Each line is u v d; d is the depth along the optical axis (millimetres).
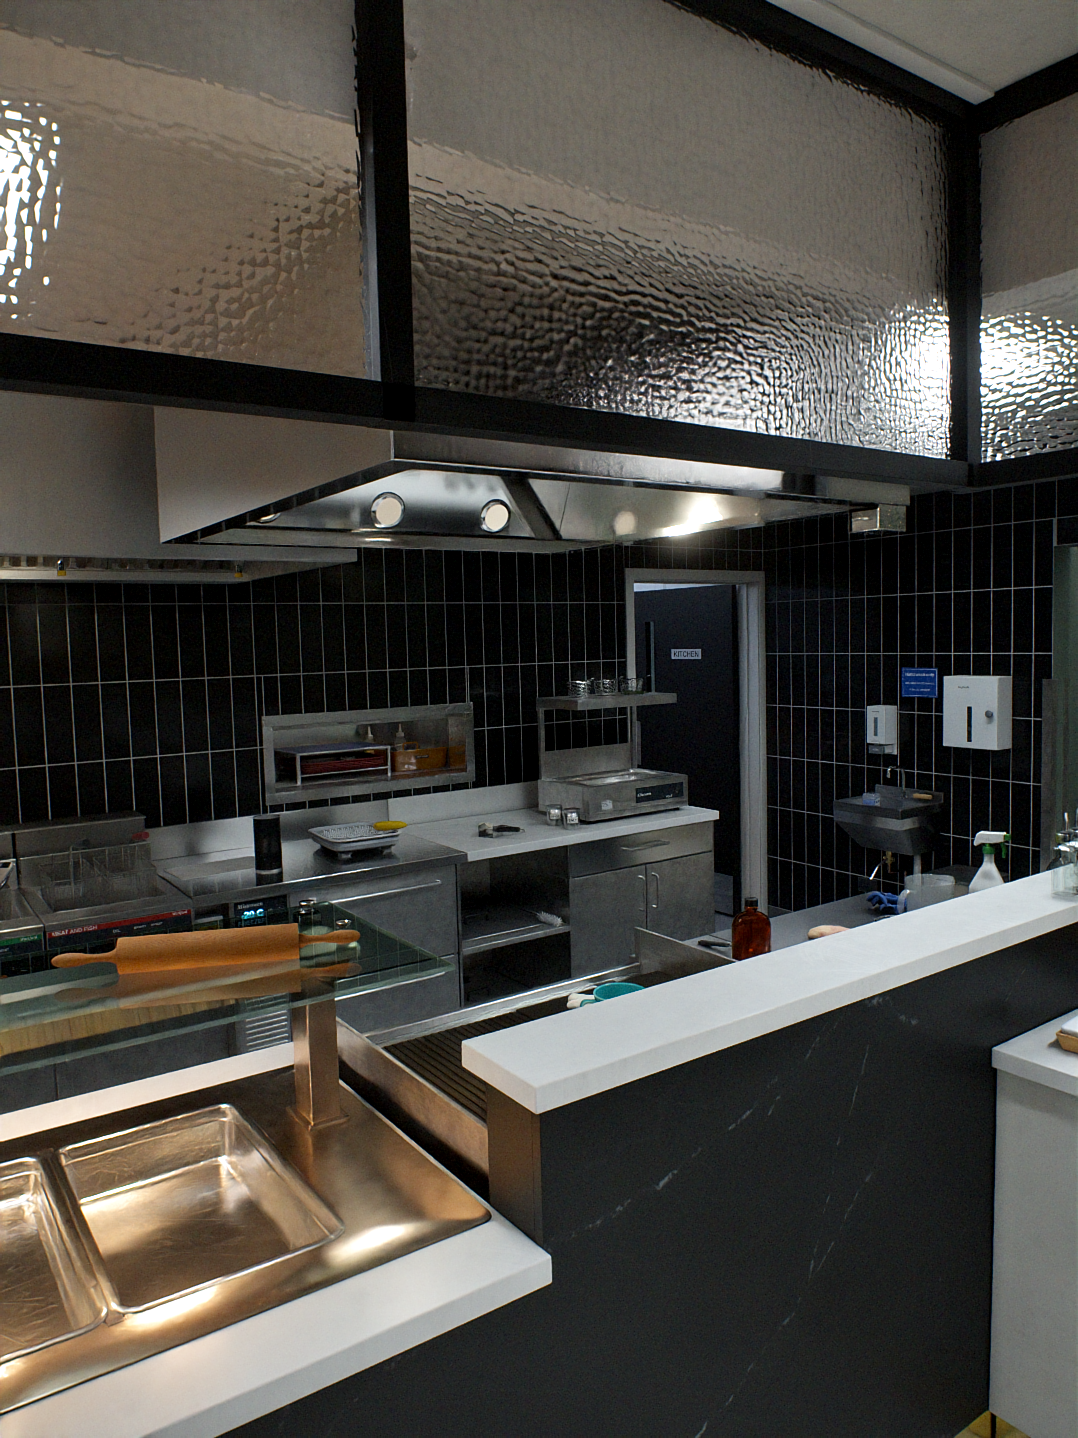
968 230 1797
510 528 2999
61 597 3775
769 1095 1631
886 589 5225
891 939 1926
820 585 5576
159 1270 1495
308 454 1667
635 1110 1466
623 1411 1481
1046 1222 1944
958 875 4707
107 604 3871
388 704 4574
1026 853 4682
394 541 2756
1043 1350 1962
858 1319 1799
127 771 3940
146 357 1012
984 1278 2035
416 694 4652
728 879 6166
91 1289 1300
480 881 4857
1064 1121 1903
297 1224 1552
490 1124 1478
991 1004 1995
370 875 3766
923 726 5095
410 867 3861
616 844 4478
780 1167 1655
